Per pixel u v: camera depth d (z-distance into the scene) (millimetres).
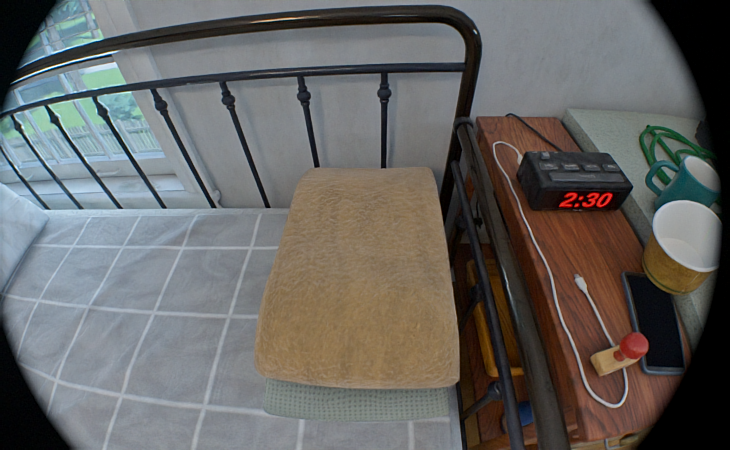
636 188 492
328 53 638
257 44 628
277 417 473
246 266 675
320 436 452
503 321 840
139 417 472
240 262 683
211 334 573
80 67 667
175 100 730
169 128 724
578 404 309
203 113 756
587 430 288
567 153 498
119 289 649
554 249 446
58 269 694
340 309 402
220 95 718
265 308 409
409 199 543
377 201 546
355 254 467
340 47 627
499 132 652
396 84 680
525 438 435
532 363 328
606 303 382
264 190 875
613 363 313
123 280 664
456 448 448
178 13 581
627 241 445
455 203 941
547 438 277
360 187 569
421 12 513
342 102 719
